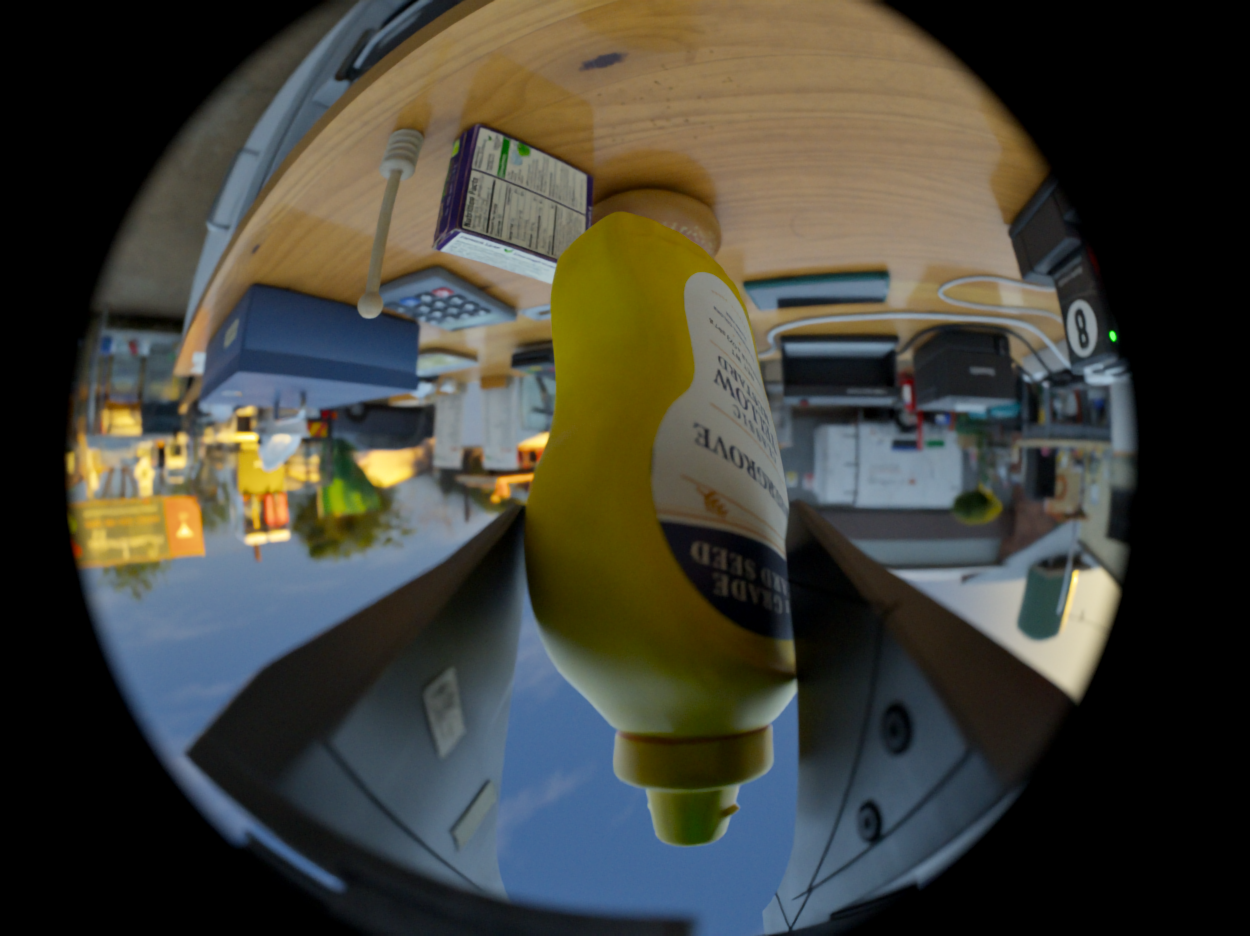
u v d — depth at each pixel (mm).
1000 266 206
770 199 224
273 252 237
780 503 110
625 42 104
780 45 91
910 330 441
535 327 555
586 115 157
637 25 94
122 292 899
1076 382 265
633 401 88
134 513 1475
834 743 50
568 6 82
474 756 60
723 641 68
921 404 520
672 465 82
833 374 602
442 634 56
